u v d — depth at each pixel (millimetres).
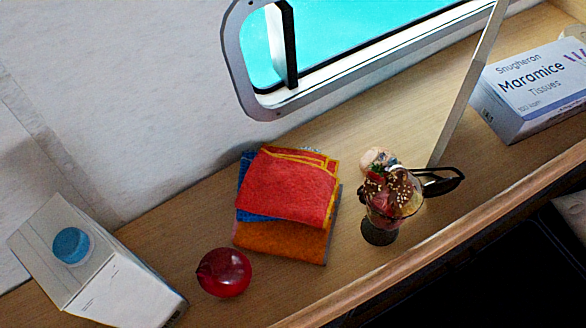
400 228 454
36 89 330
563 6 667
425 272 758
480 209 407
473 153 505
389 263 383
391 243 445
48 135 359
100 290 259
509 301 857
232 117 476
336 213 465
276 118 513
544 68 505
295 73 493
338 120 550
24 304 427
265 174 470
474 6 607
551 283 872
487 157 500
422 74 592
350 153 518
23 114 334
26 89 325
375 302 766
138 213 488
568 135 512
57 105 350
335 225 462
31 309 424
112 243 277
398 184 351
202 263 387
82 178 407
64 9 304
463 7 606
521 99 475
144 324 344
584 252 909
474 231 444
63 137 371
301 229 447
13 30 292
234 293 390
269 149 516
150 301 332
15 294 435
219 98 450
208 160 499
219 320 409
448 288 894
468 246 798
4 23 285
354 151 519
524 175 481
